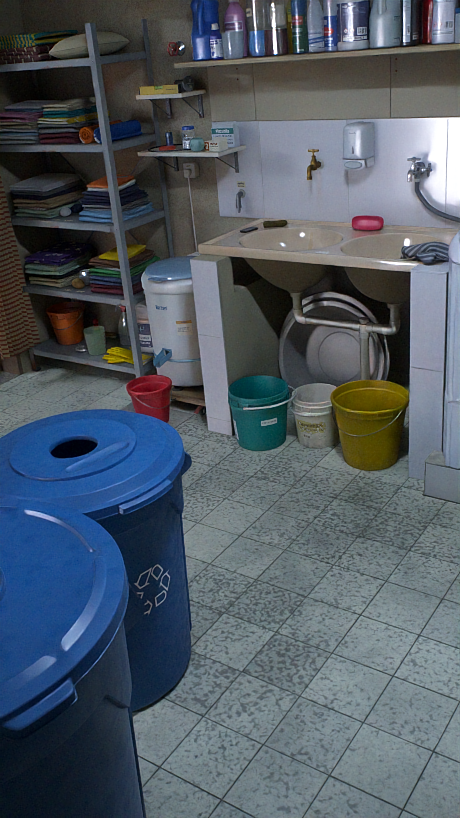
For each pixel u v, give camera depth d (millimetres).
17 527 1626
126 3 3914
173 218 4276
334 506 3171
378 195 3571
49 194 4247
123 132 3932
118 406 4213
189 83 3772
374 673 2349
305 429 3576
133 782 1606
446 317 2960
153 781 2075
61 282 4448
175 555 2230
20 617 1368
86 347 4596
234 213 4035
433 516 3050
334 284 3886
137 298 4159
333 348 3926
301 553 2909
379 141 3471
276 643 2498
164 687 2313
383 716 2203
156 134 4057
